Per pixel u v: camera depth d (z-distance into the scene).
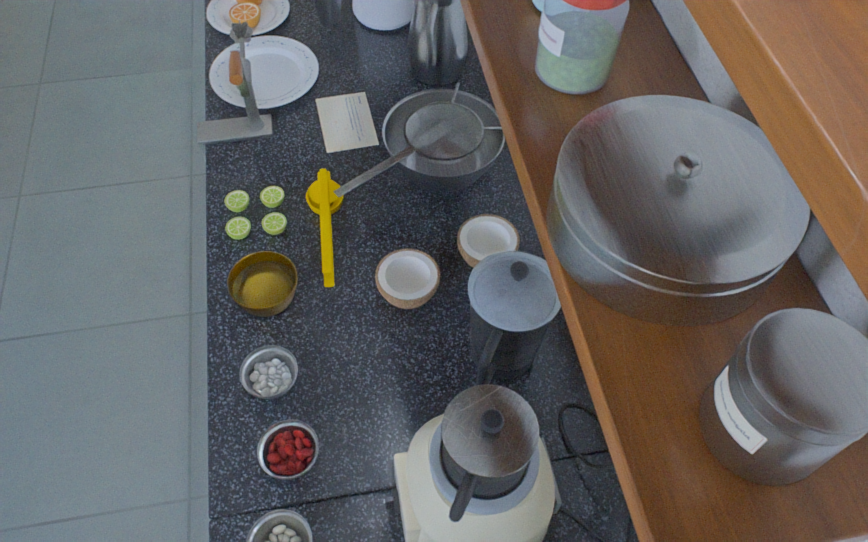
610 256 0.521
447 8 1.359
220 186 1.337
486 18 0.768
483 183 1.353
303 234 1.277
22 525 1.820
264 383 1.091
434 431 0.899
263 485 1.024
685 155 0.543
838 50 0.280
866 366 0.432
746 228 0.526
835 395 0.421
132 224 2.366
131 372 2.065
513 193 1.340
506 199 1.331
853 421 0.412
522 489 0.842
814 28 0.287
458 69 1.484
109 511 1.843
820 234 0.568
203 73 2.787
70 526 1.820
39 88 2.723
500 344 1.021
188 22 2.961
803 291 0.577
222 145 1.396
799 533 0.470
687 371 0.535
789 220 0.534
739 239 0.521
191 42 2.890
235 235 1.247
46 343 2.113
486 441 0.788
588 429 1.080
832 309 0.566
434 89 1.365
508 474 0.773
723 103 0.680
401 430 1.074
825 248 0.565
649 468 0.493
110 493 1.869
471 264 1.211
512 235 1.222
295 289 1.167
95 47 2.862
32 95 2.701
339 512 1.004
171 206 2.412
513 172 1.369
